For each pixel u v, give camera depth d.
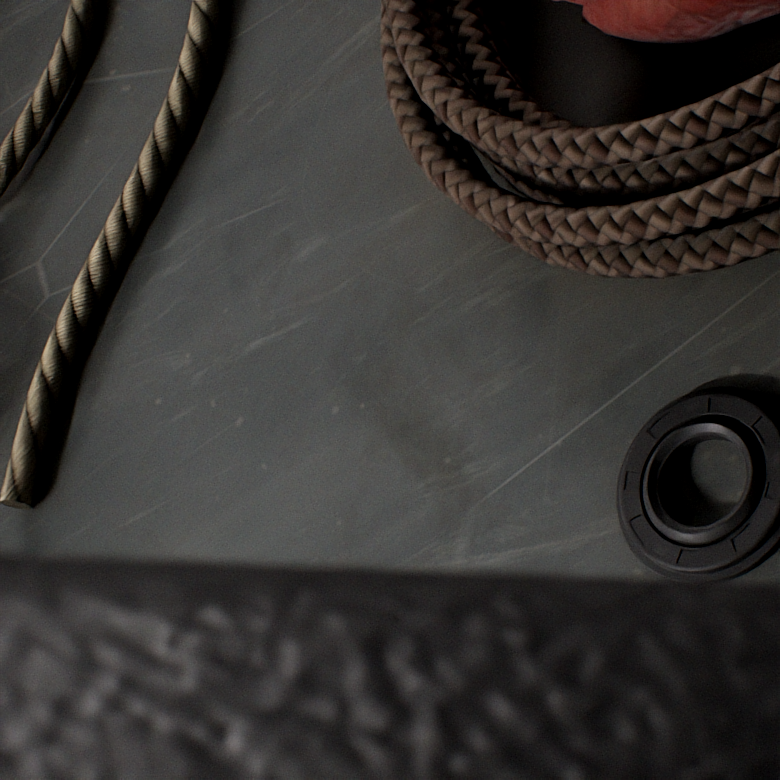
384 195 0.533
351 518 0.503
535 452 0.478
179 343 0.558
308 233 0.544
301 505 0.514
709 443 0.452
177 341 0.558
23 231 0.611
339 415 0.516
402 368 0.510
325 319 0.530
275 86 0.570
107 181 0.597
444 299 0.510
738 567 0.435
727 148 0.442
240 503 0.525
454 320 0.506
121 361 0.568
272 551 0.514
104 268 0.575
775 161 0.427
